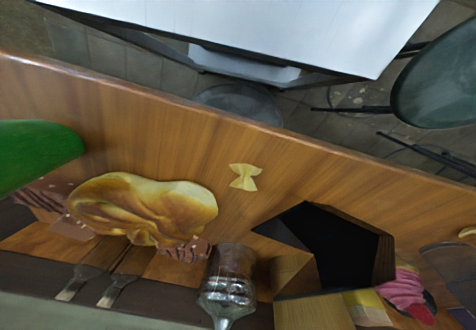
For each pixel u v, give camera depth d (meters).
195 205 0.149
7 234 0.250
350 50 0.192
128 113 0.126
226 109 0.411
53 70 0.111
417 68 0.326
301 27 0.184
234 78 0.854
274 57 0.206
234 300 0.178
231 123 0.122
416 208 0.159
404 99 0.362
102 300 0.176
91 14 0.197
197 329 0.217
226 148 0.137
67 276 0.215
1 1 0.749
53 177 0.183
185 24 0.193
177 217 0.144
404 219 0.171
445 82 0.329
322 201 0.167
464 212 0.156
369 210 0.168
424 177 0.137
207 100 0.403
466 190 0.141
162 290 0.231
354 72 0.205
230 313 0.179
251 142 0.131
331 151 0.129
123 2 0.186
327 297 0.195
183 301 0.227
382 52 0.190
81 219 0.156
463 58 0.303
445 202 0.150
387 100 0.844
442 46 0.300
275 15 0.180
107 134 0.141
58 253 0.236
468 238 0.181
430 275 0.247
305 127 0.984
